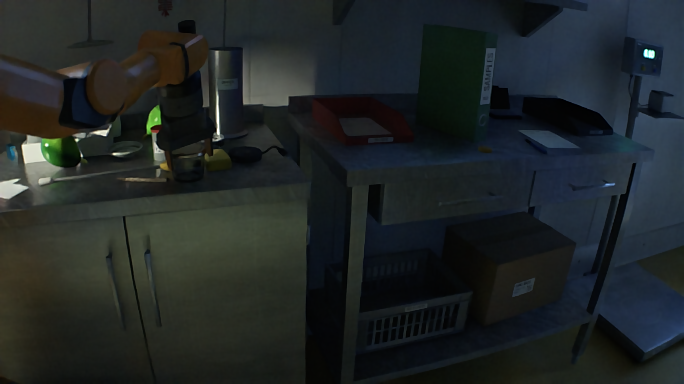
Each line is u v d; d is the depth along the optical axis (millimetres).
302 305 1206
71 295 997
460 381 1743
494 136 1405
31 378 1038
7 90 470
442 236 2034
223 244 1072
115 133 1322
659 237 2630
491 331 1616
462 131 1346
